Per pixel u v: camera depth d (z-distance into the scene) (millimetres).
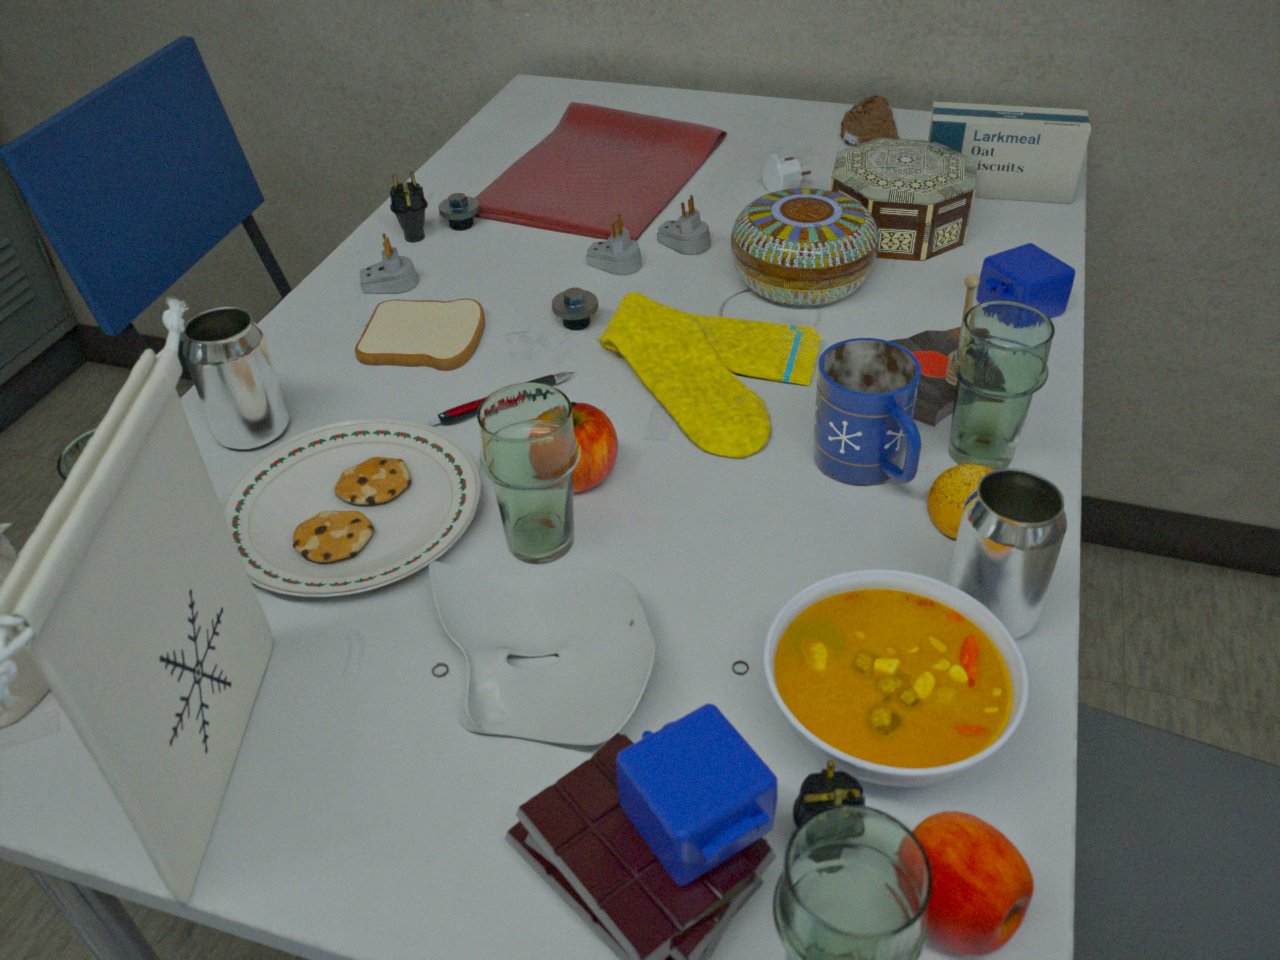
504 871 643
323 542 841
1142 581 1797
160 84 1425
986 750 619
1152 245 1513
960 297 1105
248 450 952
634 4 1520
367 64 1709
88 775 703
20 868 1465
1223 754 1015
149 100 1407
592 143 1399
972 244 1185
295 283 2053
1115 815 971
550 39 1590
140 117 1393
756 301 1111
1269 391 1597
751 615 789
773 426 955
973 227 1213
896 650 694
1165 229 1493
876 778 625
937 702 662
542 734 707
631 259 1149
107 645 545
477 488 879
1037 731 706
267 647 765
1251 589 1776
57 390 2305
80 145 1304
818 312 1092
